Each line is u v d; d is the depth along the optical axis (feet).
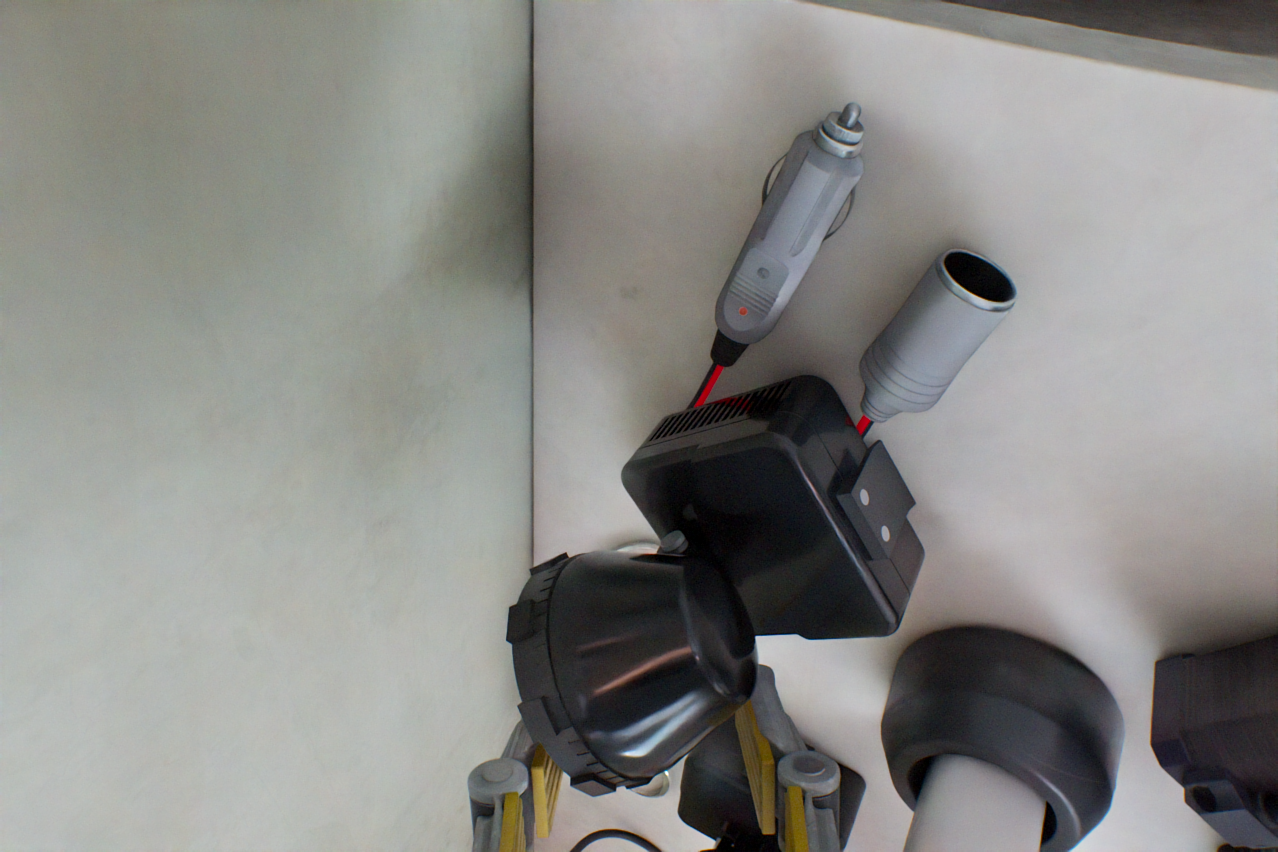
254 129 0.592
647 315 0.961
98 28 0.477
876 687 1.128
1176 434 0.738
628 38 0.783
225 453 0.684
